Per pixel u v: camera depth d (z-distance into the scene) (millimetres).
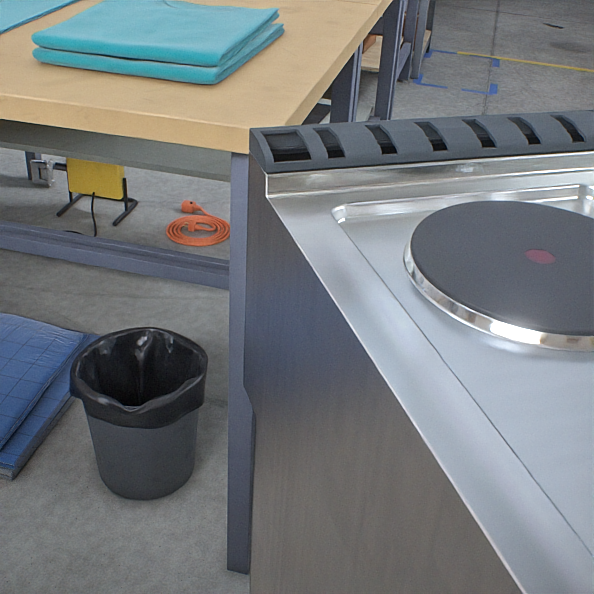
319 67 1137
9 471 1556
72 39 1046
